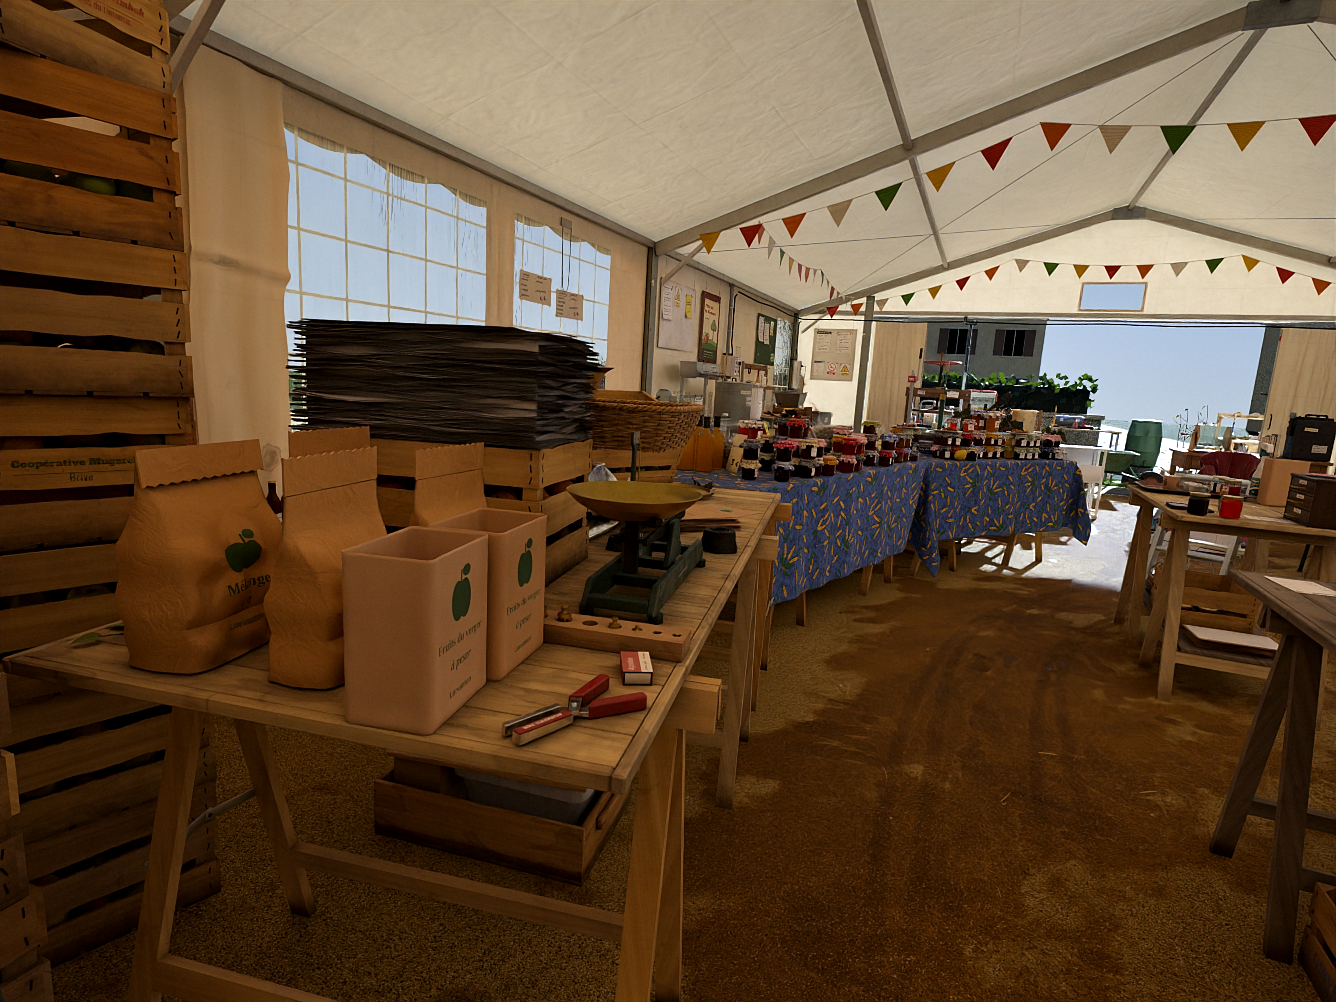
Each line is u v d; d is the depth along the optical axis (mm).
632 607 1170
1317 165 5915
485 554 882
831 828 1898
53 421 1233
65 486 1259
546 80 3268
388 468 1335
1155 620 3112
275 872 1619
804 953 1473
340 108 3066
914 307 9741
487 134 3640
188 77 2477
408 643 769
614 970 1403
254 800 1878
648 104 3681
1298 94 5046
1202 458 6792
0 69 1104
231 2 2437
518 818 1645
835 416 10388
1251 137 4132
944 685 2883
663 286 6200
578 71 3252
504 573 911
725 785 1966
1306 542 2733
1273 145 5873
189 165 2522
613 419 1576
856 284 9527
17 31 1102
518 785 1686
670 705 927
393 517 1348
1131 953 1523
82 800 1330
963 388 11827
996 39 3868
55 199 1175
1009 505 4776
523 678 944
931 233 7798
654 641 1030
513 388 1263
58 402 1234
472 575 853
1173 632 2867
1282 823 1546
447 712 816
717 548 1695
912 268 9375
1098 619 3892
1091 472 7262
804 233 6621
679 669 1003
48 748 1279
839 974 1425
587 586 1204
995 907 1638
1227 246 8250
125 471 1321
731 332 7996
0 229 1132
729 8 3061
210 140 2570
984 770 2240
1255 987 1451
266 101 2763
